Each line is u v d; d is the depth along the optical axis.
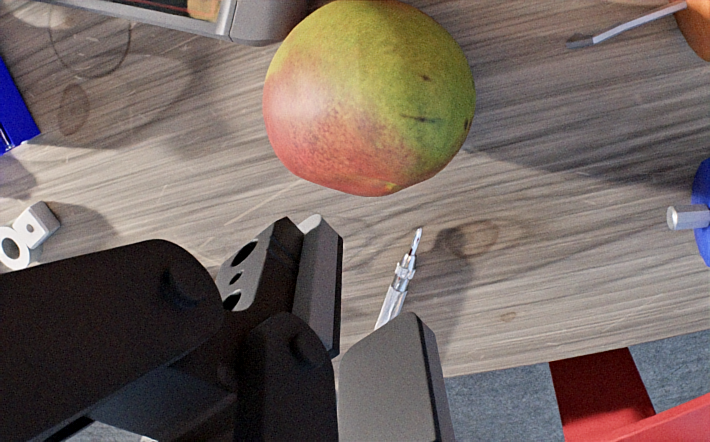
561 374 0.635
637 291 0.377
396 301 0.394
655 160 0.340
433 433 0.086
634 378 0.560
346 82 0.235
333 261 0.095
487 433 1.538
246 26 0.309
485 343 0.412
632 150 0.340
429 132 0.230
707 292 0.369
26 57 0.377
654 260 0.366
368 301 0.413
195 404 0.059
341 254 0.100
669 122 0.329
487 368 0.421
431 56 0.229
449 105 0.231
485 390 1.478
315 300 0.080
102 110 0.385
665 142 0.335
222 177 0.391
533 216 0.368
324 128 0.249
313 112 0.250
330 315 0.081
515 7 0.319
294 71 0.256
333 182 0.275
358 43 0.235
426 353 0.105
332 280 0.090
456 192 0.370
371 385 0.107
